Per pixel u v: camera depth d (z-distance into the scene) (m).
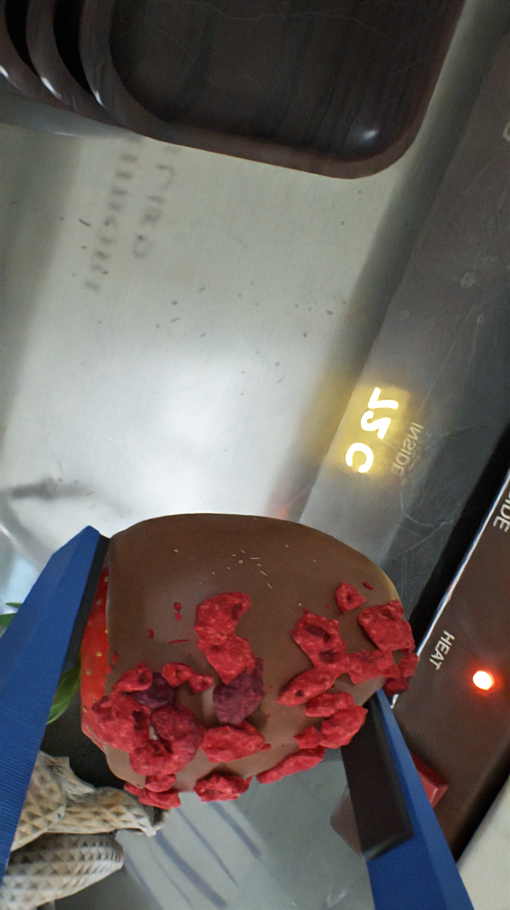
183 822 0.313
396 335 0.244
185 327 0.208
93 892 0.307
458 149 0.222
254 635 0.106
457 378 0.267
